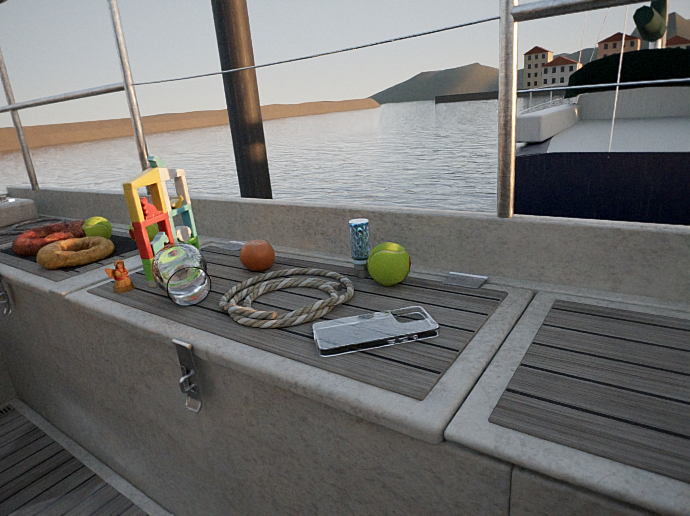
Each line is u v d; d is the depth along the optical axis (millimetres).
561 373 451
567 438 366
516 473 377
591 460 346
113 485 931
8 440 1088
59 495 910
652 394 407
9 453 1043
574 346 495
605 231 606
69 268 938
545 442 369
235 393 589
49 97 1327
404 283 710
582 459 348
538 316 576
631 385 422
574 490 353
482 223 702
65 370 956
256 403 568
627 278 608
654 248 578
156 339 643
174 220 1174
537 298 626
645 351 473
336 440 500
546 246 657
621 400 403
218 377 601
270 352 548
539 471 350
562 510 362
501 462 387
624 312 558
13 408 1216
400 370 482
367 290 696
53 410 1109
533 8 574
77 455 1026
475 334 545
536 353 489
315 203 908
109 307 727
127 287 780
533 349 497
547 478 366
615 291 622
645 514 326
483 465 394
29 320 993
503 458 365
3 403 1254
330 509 549
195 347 588
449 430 394
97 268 936
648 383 422
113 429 899
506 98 628
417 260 790
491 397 431
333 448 507
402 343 535
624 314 553
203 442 687
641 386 419
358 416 449
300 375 495
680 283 573
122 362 767
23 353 1105
